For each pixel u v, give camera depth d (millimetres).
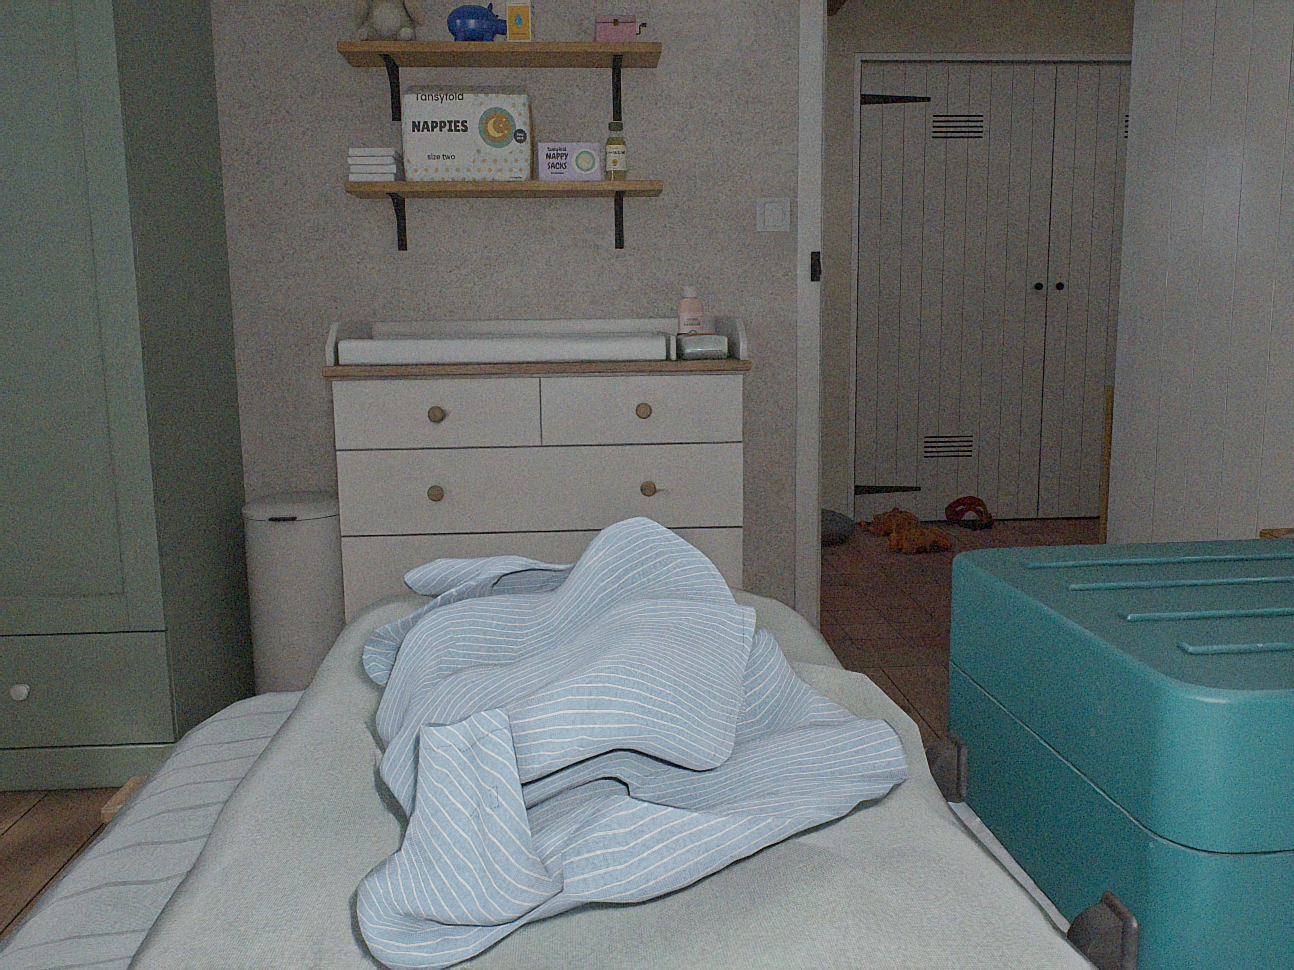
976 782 874
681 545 633
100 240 2116
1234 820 591
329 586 2578
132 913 673
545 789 519
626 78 2707
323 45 2649
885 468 4910
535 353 2322
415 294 2753
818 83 2726
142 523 2204
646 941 513
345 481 2331
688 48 2706
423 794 454
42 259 2115
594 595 639
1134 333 2924
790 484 2892
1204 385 2540
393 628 691
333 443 2796
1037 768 763
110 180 2100
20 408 2155
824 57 2732
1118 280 4849
